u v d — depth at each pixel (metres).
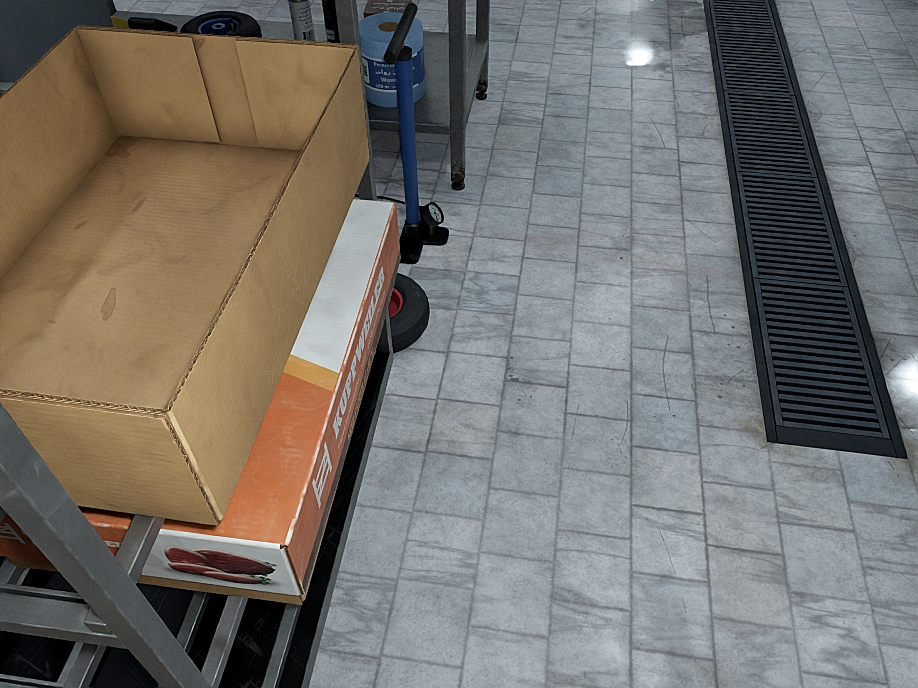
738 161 2.410
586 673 1.348
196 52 0.977
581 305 1.976
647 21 3.078
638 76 2.778
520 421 1.724
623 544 1.517
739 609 1.425
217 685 0.873
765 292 2.018
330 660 1.367
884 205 2.252
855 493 1.592
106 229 0.951
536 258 2.102
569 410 1.745
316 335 0.995
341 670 1.355
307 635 1.188
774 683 1.335
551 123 2.567
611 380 1.804
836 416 1.739
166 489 0.634
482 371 1.826
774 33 3.000
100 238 0.939
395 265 1.232
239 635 1.189
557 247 2.133
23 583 1.214
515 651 1.375
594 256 2.106
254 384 0.714
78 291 0.875
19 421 0.587
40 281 0.887
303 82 0.980
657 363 1.839
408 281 1.919
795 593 1.446
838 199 2.273
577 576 1.472
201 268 0.900
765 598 1.439
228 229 0.949
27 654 1.171
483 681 1.340
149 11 3.172
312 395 0.927
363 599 1.443
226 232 0.945
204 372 0.605
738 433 1.698
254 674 1.148
